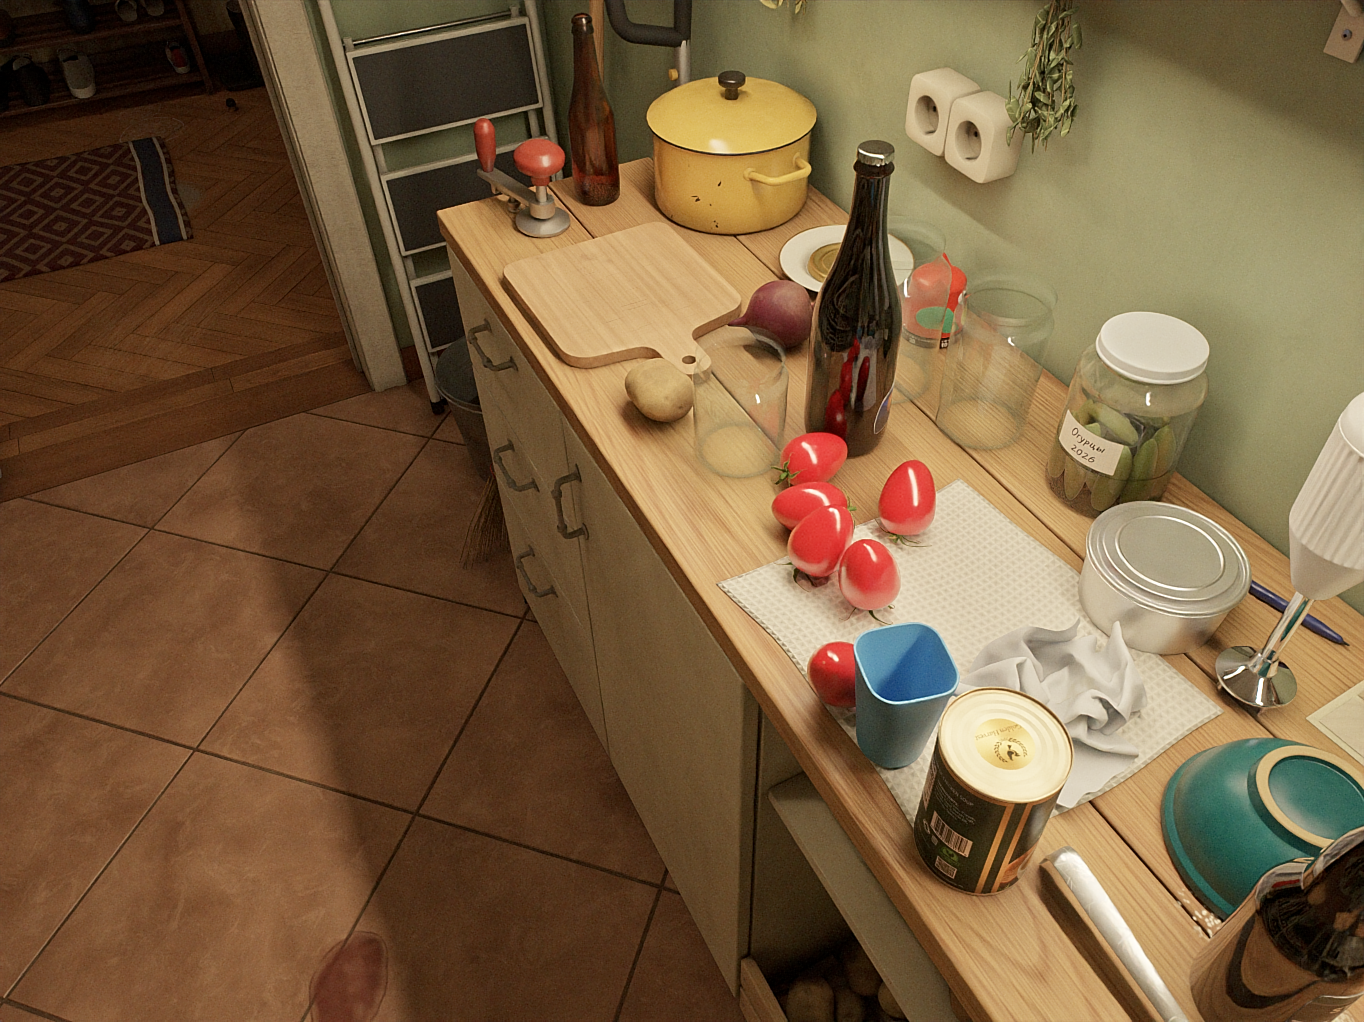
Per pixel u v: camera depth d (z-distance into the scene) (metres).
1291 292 0.807
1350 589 0.851
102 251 2.907
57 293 2.772
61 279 2.821
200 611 1.976
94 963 1.510
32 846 1.642
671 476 0.978
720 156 1.211
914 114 1.082
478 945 1.513
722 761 0.998
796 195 1.291
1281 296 0.815
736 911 1.169
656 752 1.266
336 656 1.893
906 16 1.100
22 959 1.517
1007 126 0.988
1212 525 0.838
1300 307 0.804
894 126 1.181
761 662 0.821
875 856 0.713
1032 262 1.053
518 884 1.577
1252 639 0.829
